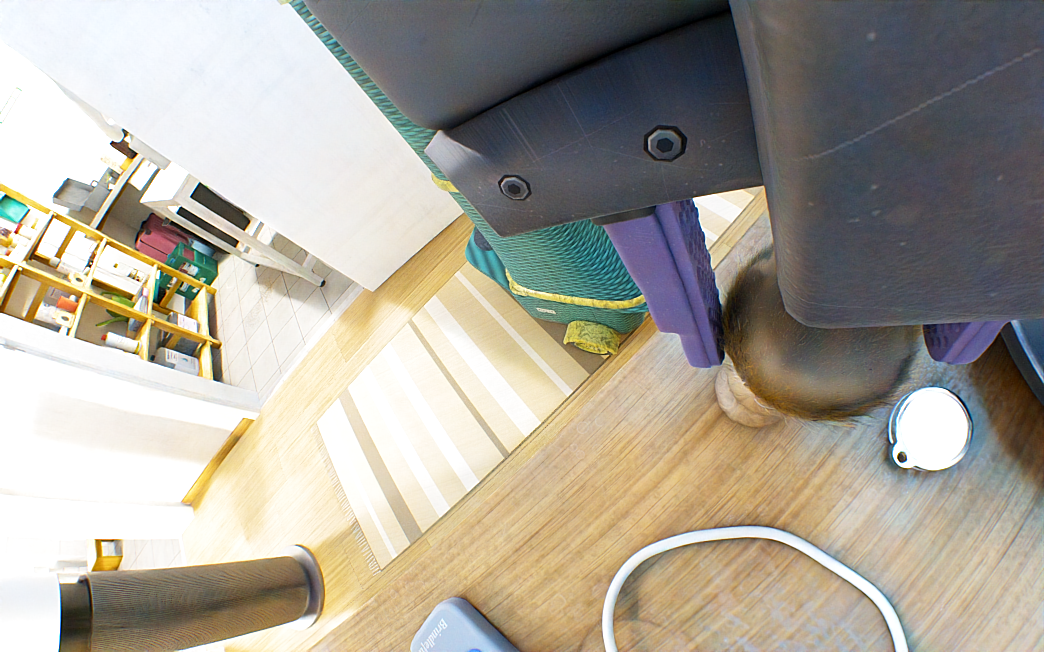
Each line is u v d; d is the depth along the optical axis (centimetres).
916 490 12.1
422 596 18.8
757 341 8.4
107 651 47.8
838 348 7.3
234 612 78.3
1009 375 11.6
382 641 18.4
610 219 6.4
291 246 196.7
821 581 12.4
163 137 70.4
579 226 68.3
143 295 163.6
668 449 17.4
